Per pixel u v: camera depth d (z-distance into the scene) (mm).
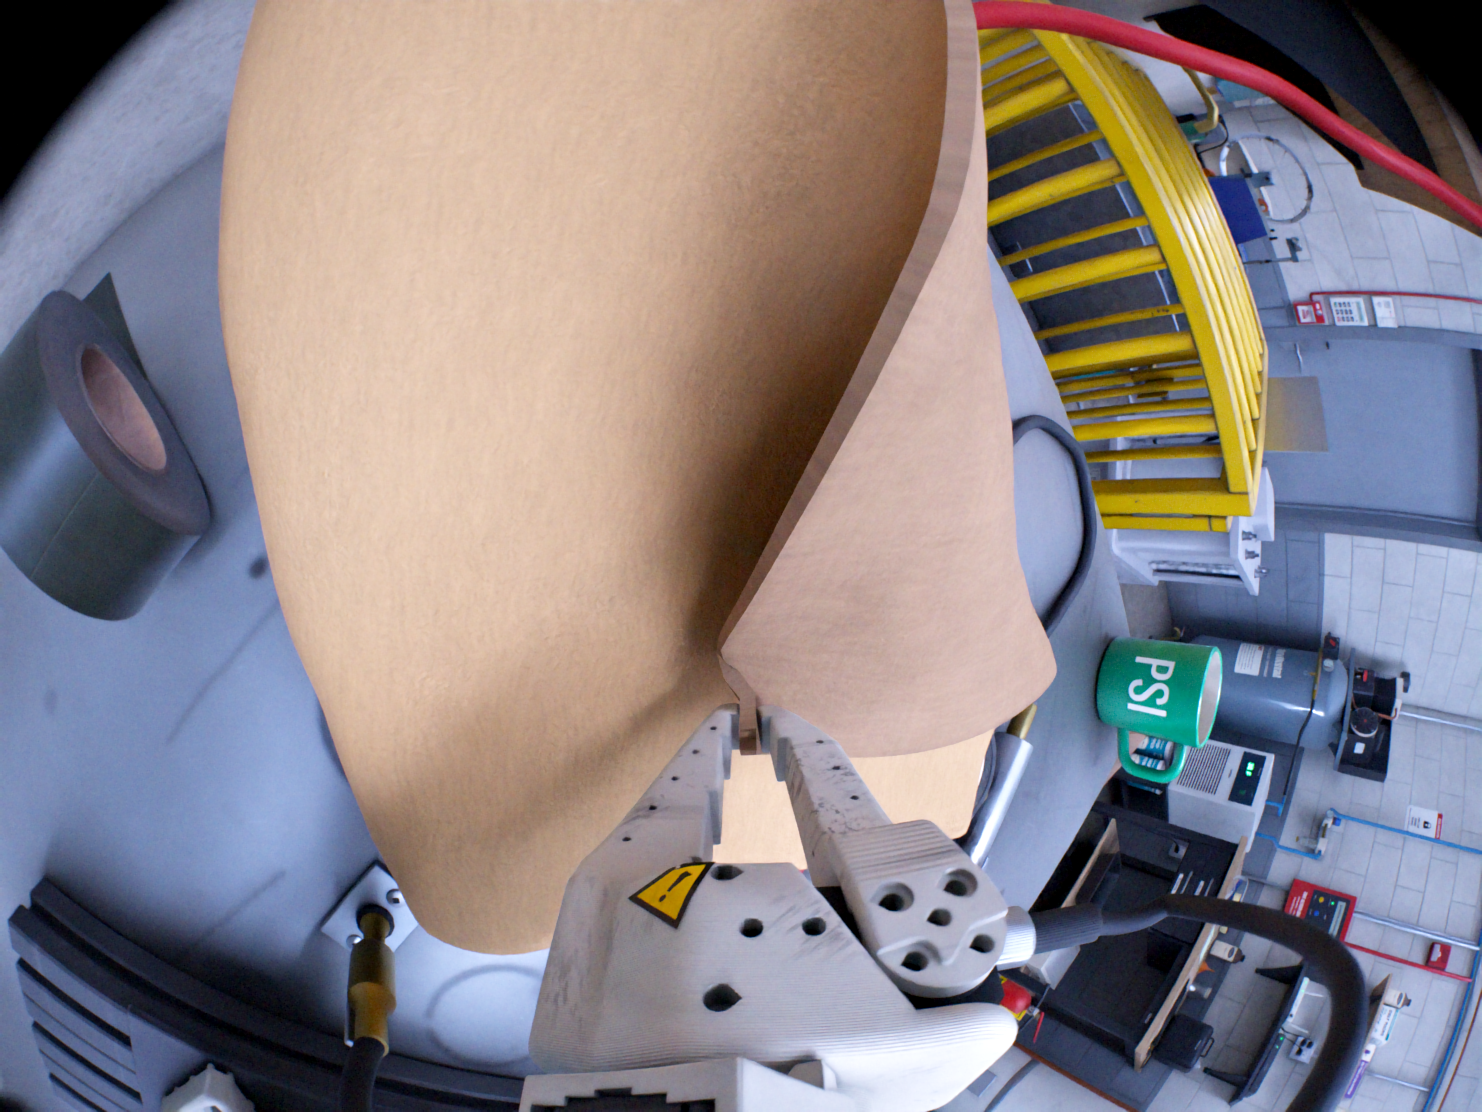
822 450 81
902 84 57
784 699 150
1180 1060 1380
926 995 61
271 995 130
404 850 125
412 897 132
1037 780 375
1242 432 291
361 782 119
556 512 122
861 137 74
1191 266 228
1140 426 360
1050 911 81
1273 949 1549
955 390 84
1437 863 1045
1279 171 776
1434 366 751
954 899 69
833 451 79
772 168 85
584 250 90
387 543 101
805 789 111
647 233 92
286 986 135
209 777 120
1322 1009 1157
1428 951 845
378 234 64
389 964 129
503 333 93
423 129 51
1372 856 1403
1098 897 2266
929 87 54
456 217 70
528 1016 193
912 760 239
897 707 157
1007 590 162
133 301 69
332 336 73
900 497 100
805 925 69
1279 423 365
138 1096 57
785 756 130
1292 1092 993
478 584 117
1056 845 417
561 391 108
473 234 74
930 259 57
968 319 73
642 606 146
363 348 78
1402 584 1411
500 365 97
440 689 118
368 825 127
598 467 124
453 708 121
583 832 152
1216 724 2366
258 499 89
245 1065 91
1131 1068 1624
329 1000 145
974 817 302
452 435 99
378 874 154
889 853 79
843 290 115
